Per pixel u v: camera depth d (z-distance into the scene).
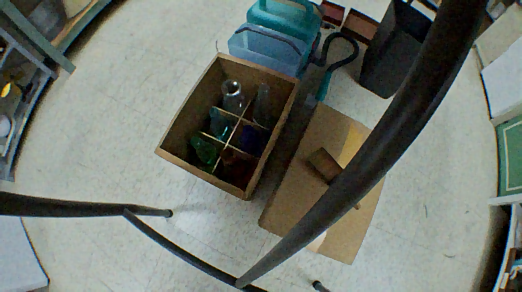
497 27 0.477
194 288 0.545
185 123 0.493
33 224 0.554
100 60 0.801
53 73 0.744
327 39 0.770
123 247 0.571
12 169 0.630
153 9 0.898
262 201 0.624
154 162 0.654
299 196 0.484
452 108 0.733
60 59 0.654
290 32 0.514
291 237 0.111
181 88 0.730
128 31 0.851
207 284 0.550
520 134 0.421
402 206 0.611
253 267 0.177
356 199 0.074
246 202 0.623
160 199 0.622
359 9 0.899
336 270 0.560
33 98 0.653
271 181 0.640
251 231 0.599
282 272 0.564
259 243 0.589
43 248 0.526
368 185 0.067
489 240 0.519
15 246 0.377
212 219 0.608
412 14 0.468
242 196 0.394
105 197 0.617
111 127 0.692
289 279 0.557
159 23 0.851
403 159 0.658
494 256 0.478
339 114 0.542
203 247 0.584
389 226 0.593
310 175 0.497
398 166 0.651
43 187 0.614
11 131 0.574
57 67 0.829
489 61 0.688
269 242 0.590
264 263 0.150
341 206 0.078
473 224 0.563
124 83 0.748
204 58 0.769
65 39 0.655
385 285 0.532
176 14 0.866
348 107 0.710
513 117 0.500
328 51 0.784
